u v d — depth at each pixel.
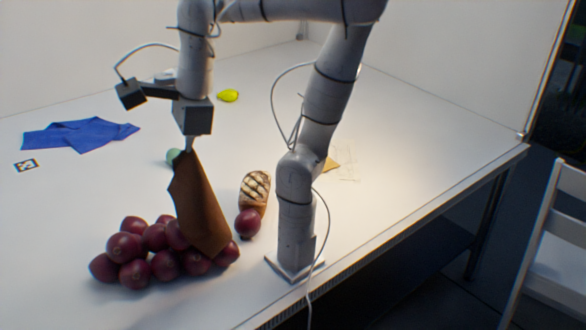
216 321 1.152
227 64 2.358
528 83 1.857
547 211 1.624
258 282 1.255
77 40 1.908
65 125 1.800
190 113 1.016
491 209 2.122
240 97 2.085
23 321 1.128
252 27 2.441
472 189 1.688
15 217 1.411
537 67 1.812
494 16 1.866
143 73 2.157
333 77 0.965
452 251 2.185
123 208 1.465
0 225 1.381
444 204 1.577
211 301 1.199
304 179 1.103
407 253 2.161
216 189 1.561
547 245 1.917
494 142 1.882
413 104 2.109
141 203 1.487
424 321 2.148
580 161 3.286
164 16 2.103
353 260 1.339
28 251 1.306
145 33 2.080
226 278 1.261
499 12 1.847
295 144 1.099
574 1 1.619
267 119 1.943
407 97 2.161
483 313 2.200
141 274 1.177
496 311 2.219
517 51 1.847
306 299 1.216
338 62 0.962
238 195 1.541
